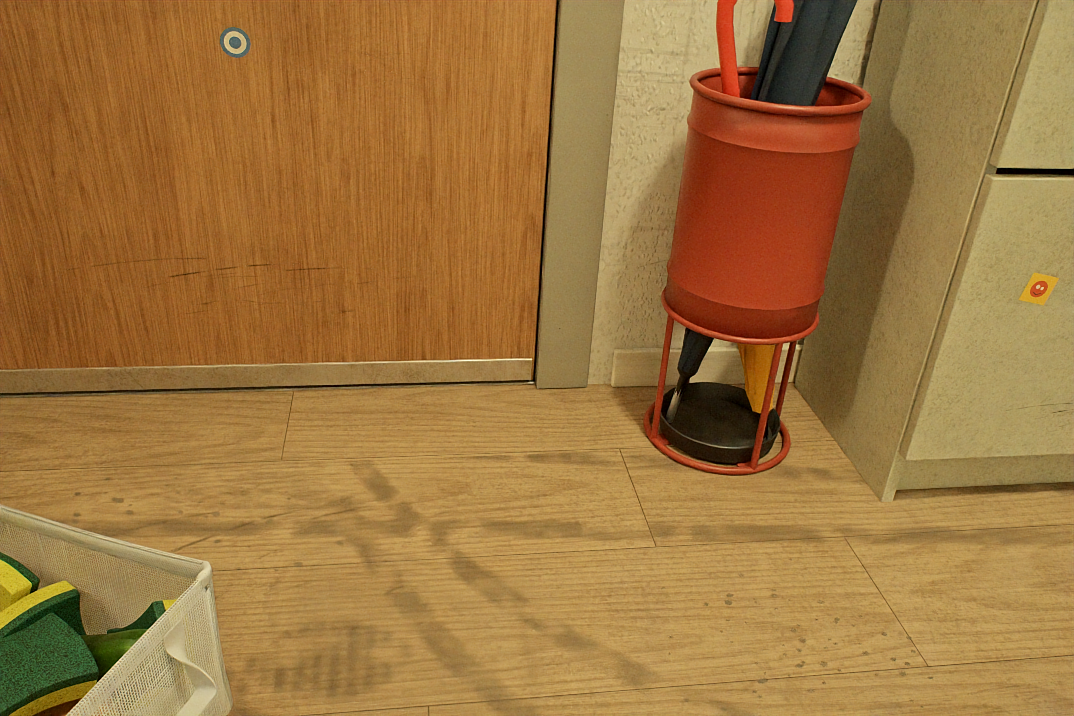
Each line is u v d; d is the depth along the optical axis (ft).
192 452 3.678
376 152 3.645
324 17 3.367
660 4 3.506
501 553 3.253
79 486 3.450
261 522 3.327
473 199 3.801
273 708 2.621
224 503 3.410
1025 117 2.826
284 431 3.844
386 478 3.599
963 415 3.397
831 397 4.042
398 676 2.746
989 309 3.172
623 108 3.688
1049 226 3.037
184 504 3.392
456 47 3.487
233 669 2.735
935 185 3.226
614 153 3.778
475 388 4.237
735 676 2.819
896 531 3.486
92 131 3.451
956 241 3.111
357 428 3.895
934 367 3.268
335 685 2.704
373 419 3.962
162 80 3.396
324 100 3.516
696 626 2.995
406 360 4.137
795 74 3.300
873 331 3.670
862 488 3.718
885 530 3.488
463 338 4.123
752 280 3.329
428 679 2.743
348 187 3.700
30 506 3.334
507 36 3.494
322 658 2.791
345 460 3.689
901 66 3.427
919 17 3.303
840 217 3.926
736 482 3.706
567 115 3.630
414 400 4.116
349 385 4.149
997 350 3.267
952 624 3.068
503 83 3.580
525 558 3.237
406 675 2.751
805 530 3.461
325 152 3.616
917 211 3.341
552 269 3.959
